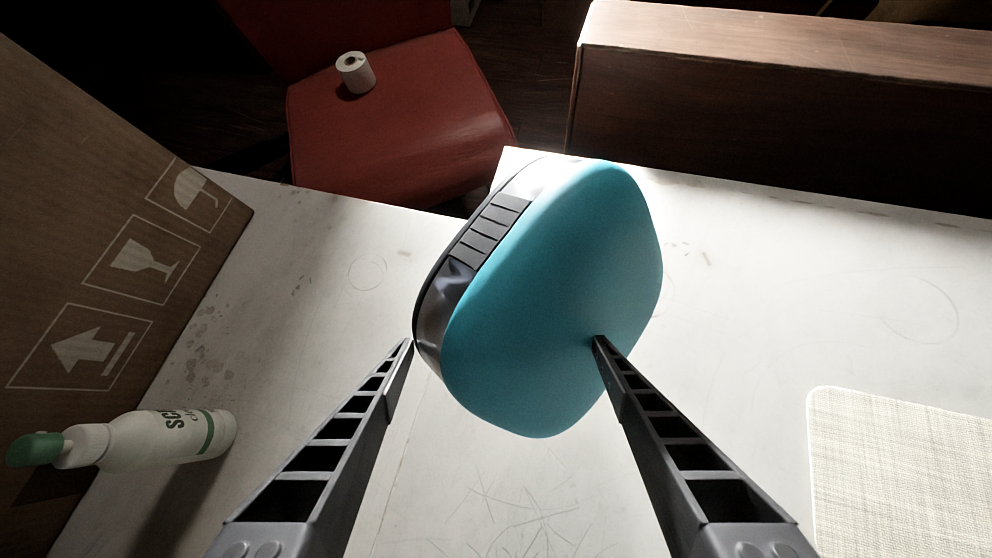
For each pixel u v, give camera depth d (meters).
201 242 0.360
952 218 0.304
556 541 0.250
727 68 0.341
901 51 0.314
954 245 0.296
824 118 0.356
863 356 0.272
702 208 0.333
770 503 0.075
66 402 0.287
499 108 0.760
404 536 0.261
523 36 1.536
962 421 0.248
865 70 0.311
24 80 0.227
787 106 0.357
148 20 1.506
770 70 0.331
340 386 0.327
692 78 0.360
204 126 1.540
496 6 1.629
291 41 0.817
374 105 0.816
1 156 0.226
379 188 0.725
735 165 0.445
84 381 0.295
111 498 0.312
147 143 0.297
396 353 0.142
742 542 0.067
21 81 0.226
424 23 0.876
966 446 0.243
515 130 1.347
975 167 0.355
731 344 0.286
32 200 0.243
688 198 0.338
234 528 0.072
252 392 0.334
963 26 1.303
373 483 0.294
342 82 0.858
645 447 0.098
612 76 0.385
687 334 0.292
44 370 0.270
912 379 0.263
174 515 0.301
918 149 0.356
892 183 0.401
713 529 0.070
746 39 0.339
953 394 0.257
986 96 0.298
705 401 0.272
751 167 0.440
